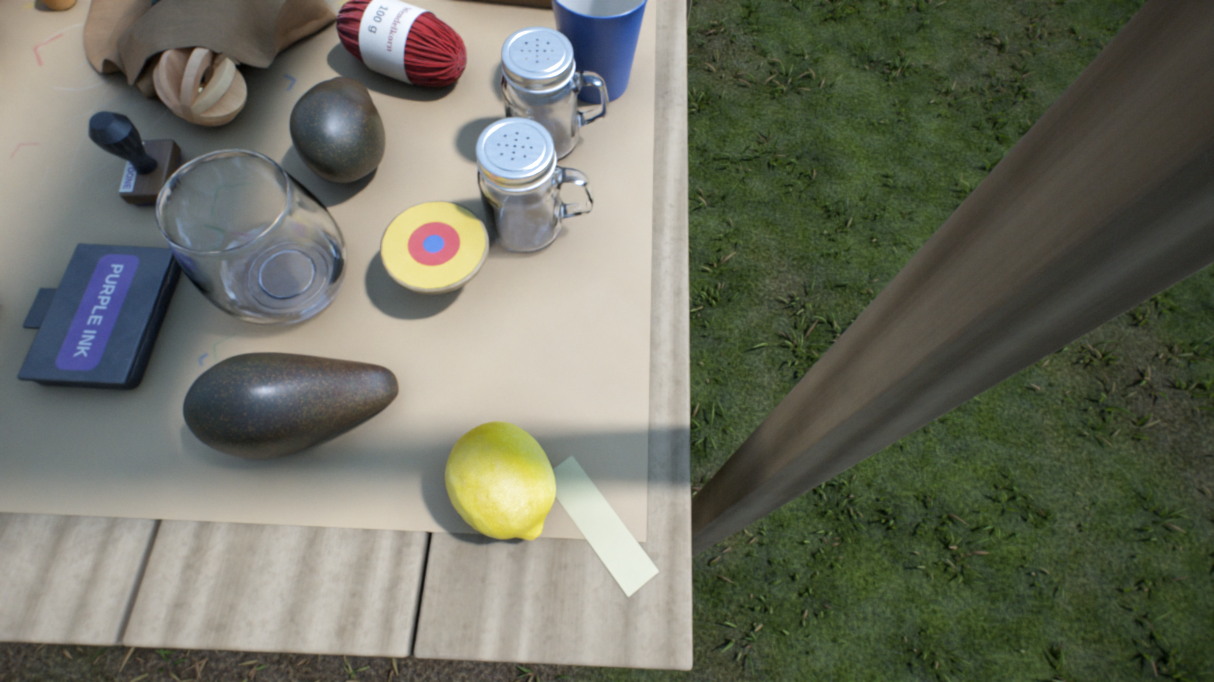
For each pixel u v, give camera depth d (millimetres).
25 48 533
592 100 529
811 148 1406
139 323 419
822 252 1312
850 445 317
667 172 508
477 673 978
